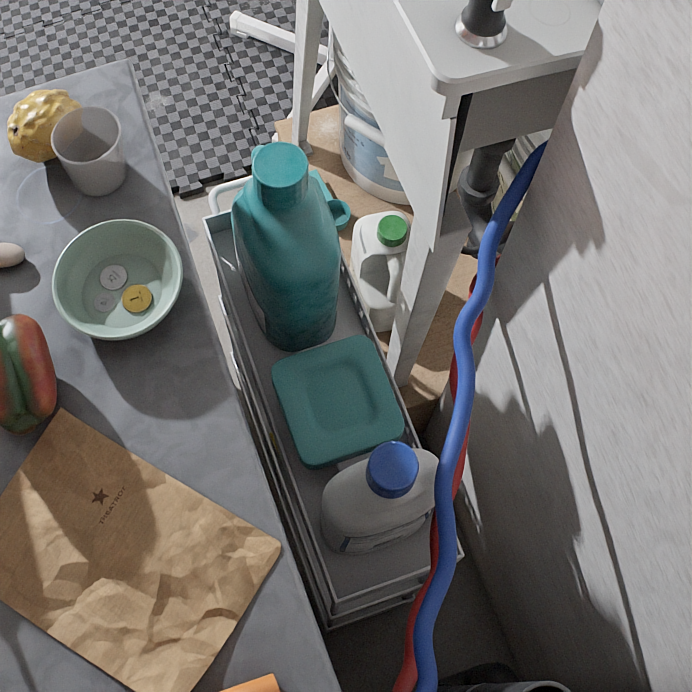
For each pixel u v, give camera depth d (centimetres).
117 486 67.0
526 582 133.5
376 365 106.8
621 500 90.1
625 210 71.5
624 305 77.0
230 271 120.4
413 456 83.0
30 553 64.7
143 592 64.0
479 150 119.8
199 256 185.2
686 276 65.5
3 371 63.3
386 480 82.1
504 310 107.6
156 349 71.6
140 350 71.5
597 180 74.6
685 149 60.1
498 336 112.7
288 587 64.8
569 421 98.0
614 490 91.1
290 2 209.9
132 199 76.8
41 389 64.3
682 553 79.4
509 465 124.6
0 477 67.1
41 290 73.2
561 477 105.6
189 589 64.3
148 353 71.4
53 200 76.6
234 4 209.2
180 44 203.9
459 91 75.1
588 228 79.2
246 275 109.2
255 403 134.7
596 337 84.7
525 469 118.2
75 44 203.4
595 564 102.6
